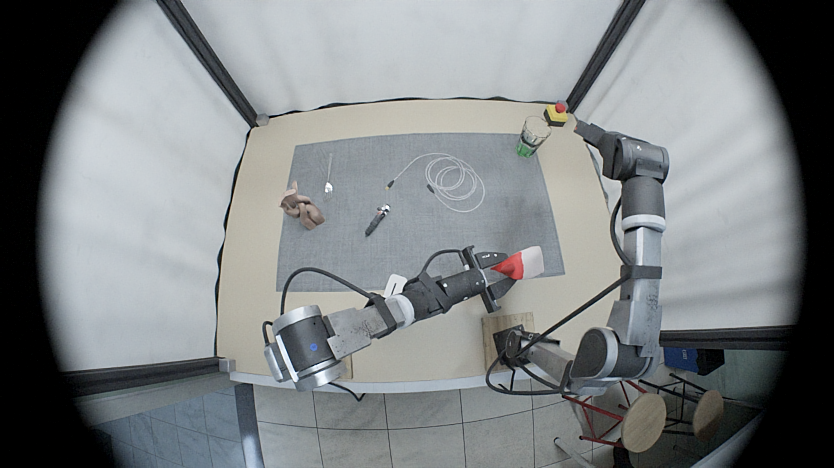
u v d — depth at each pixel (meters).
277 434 1.119
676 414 1.096
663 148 0.236
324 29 0.579
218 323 0.641
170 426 1.051
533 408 1.189
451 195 0.763
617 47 0.562
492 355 0.619
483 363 0.628
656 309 0.216
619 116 0.648
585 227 0.743
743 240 0.300
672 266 0.506
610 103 0.677
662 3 0.354
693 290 0.428
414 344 0.643
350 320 0.306
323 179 0.783
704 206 0.395
